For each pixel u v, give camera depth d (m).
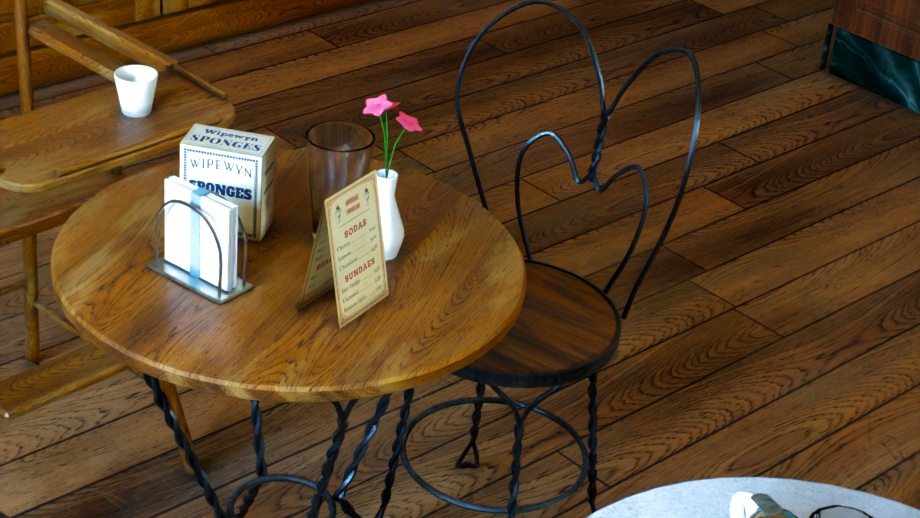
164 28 4.578
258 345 2.128
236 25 4.737
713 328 3.667
